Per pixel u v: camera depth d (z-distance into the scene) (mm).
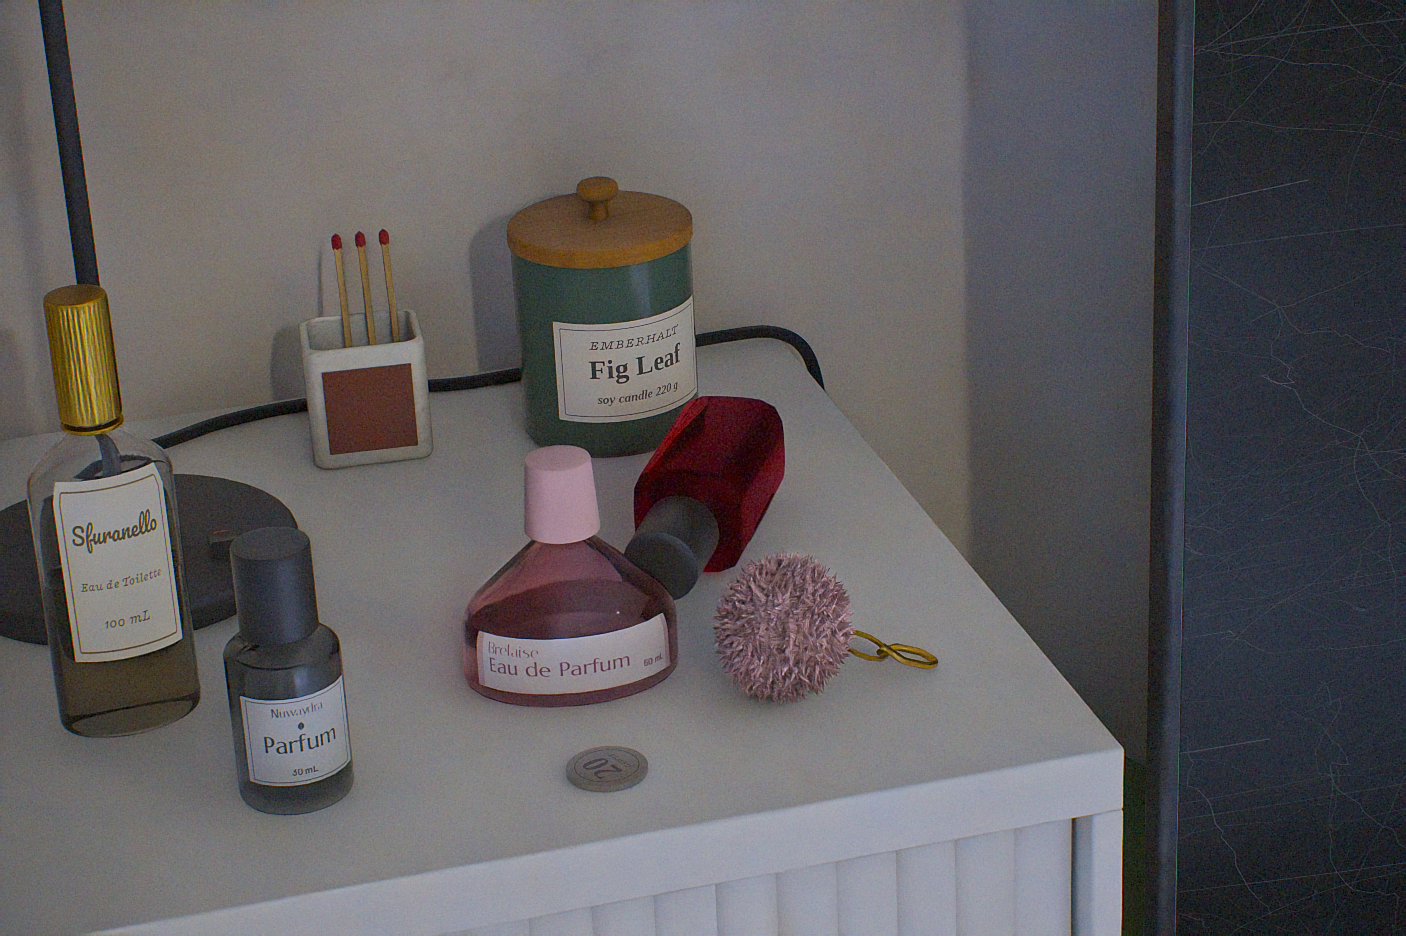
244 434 1346
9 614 1164
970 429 1502
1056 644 1564
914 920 1074
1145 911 1291
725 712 1091
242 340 1383
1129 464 1534
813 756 1058
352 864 1006
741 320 1446
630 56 1381
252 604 1010
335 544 1236
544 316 1284
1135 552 1555
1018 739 1063
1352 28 1140
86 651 1075
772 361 1398
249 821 1035
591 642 1087
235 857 1013
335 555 1227
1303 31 1135
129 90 1325
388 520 1255
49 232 1340
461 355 1414
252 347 1385
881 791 1035
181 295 1367
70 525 1055
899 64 1417
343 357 1285
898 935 1078
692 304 1306
